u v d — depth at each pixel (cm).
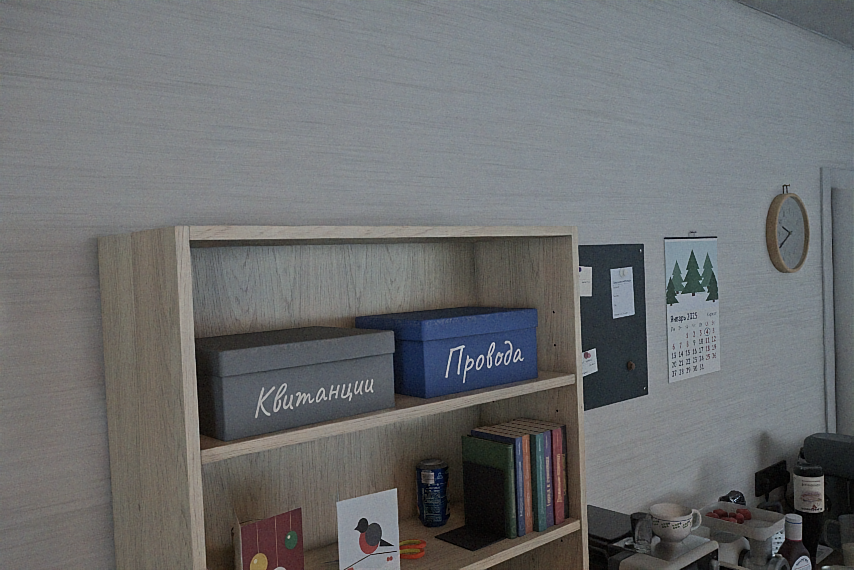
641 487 212.5
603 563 162.2
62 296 112.7
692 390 230.4
